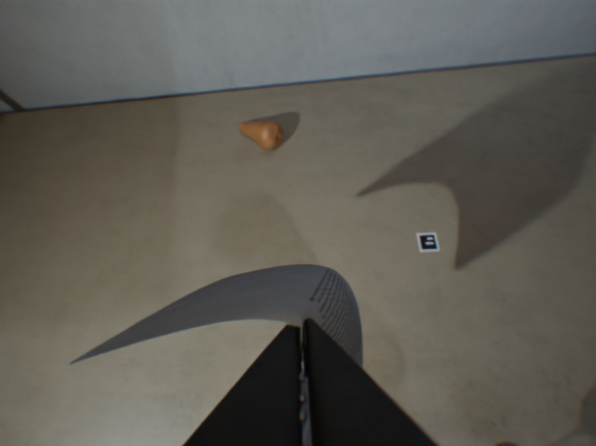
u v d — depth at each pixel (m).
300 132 0.774
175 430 0.543
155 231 0.686
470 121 0.771
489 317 0.597
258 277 0.277
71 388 0.573
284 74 0.869
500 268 0.631
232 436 0.083
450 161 0.729
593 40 0.877
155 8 0.666
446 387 0.555
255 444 0.080
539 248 0.644
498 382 0.555
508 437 0.524
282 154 0.751
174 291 0.635
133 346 0.597
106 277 0.650
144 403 0.560
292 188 0.716
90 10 0.656
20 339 0.609
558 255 0.638
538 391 0.548
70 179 0.744
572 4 0.766
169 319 0.194
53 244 0.682
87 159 0.764
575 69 0.823
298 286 0.208
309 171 0.731
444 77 0.827
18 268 0.664
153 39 0.731
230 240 0.672
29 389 0.575
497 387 0.552
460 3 0.732
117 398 0.565
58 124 0.808
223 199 0.710
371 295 0.619
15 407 0.564
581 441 0.519
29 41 0.703
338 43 0.796
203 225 0.688
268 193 0.713
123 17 0.677
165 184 0.730
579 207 0.676
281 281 0.228
